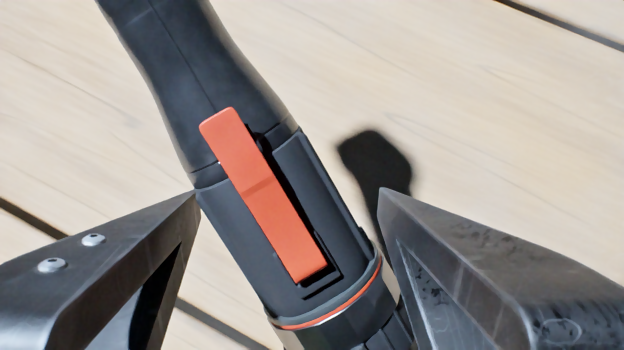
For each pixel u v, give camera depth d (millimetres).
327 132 254
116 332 110
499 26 264
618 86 253
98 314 84
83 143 258
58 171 255
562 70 256
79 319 78
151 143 257
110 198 250
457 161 247
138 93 264
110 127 260
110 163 255
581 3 265
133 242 100
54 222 249
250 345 240
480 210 240
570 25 265
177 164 253
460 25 265
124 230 106
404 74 260
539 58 258
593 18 263
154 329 112
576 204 239
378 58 263
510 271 85
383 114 255
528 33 262
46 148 259
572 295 76
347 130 253
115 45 272
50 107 264
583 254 233
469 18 266
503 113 252
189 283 238
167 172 252
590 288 78
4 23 279
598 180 241
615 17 262
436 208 122
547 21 271
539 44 260
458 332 111
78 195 251
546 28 262
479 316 85
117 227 108
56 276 83
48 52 273
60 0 281
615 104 250
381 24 268
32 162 257
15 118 264
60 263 86
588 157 244
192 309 255
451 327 112
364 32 267
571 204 239
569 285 79
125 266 94
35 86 268
